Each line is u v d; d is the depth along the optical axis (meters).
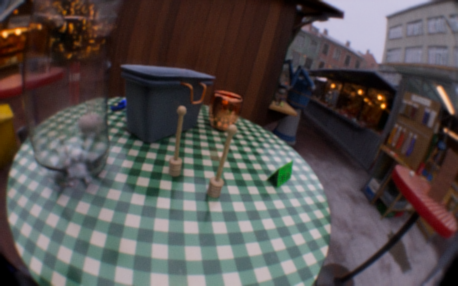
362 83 3.577
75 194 0.134
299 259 0.143
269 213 0.215
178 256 0.126
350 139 4.099
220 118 0.430
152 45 1.586
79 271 0.059
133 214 0.154
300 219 0.210
